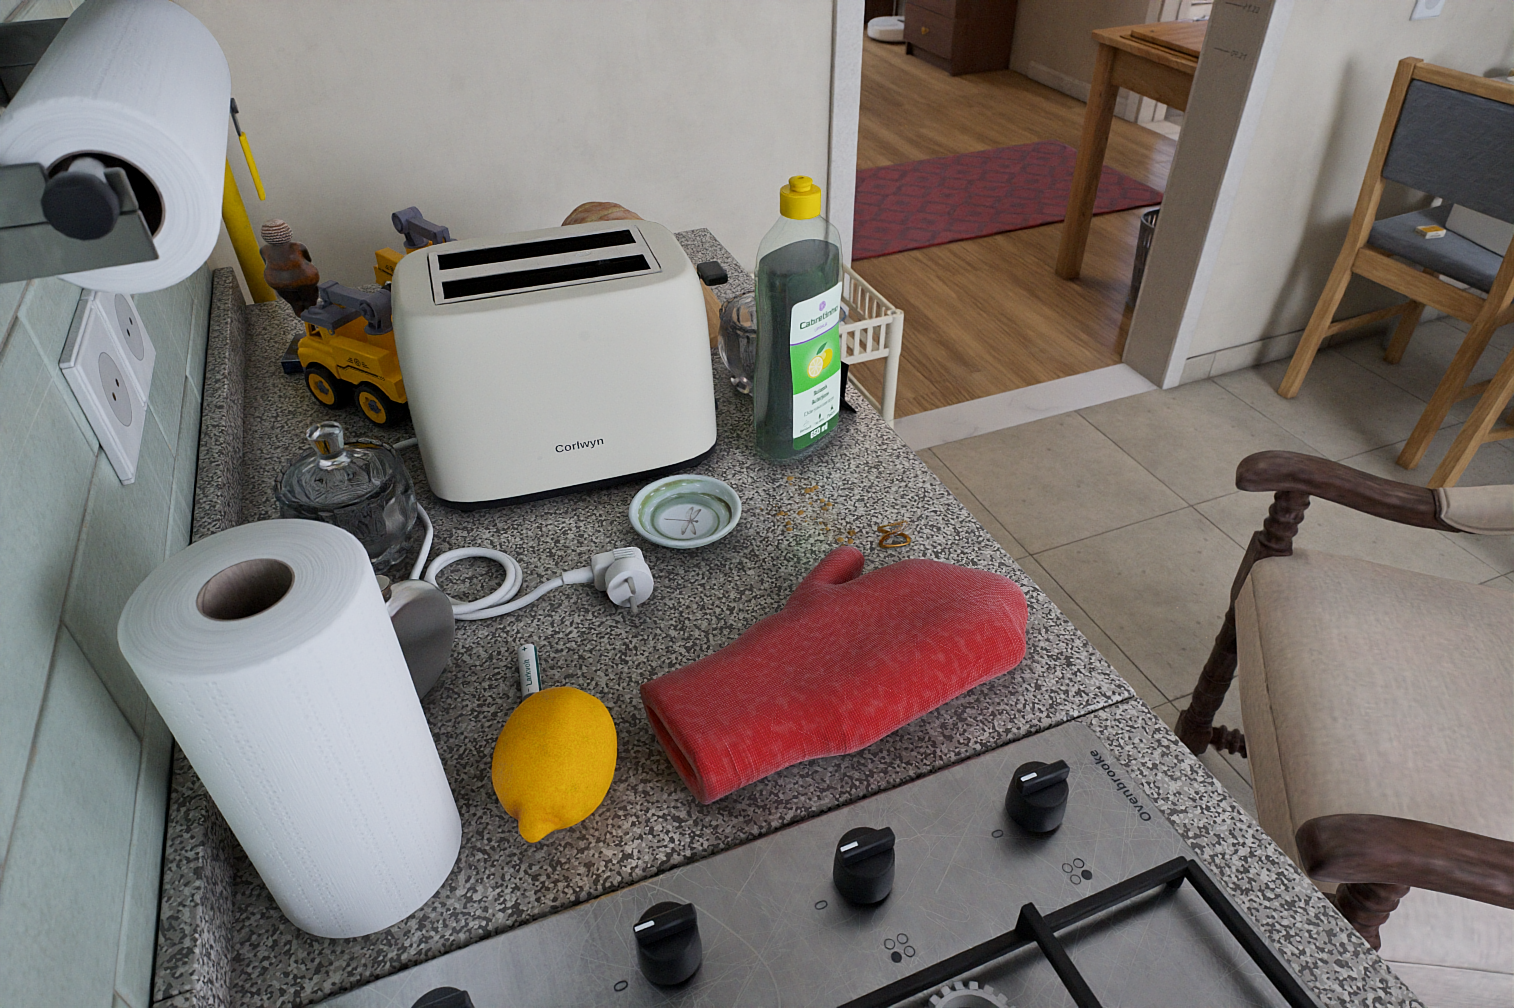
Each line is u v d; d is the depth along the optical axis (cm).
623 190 177.7
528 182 170.2
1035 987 52.0
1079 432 252.9
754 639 66.4
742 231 191.9
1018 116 463.1
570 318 76.7
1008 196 381.7
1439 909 96.5
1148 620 199.0
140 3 51.5
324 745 45.8
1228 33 220.7
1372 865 86.8
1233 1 217.4
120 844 49.2
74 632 50.4
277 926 55.7
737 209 188.7
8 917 37.6
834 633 66.5
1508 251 206.6
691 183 182.0
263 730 43.6
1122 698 68.6
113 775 50.5
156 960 49.9
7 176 36.0
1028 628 73.8
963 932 54.4
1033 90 496.9
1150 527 222.4
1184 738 167.7
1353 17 220.1
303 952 54.5
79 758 47.1
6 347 51.3
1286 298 268.7
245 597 47.7
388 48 150.1
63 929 41.5
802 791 62.5
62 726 46.2
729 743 59.5
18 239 37.3
